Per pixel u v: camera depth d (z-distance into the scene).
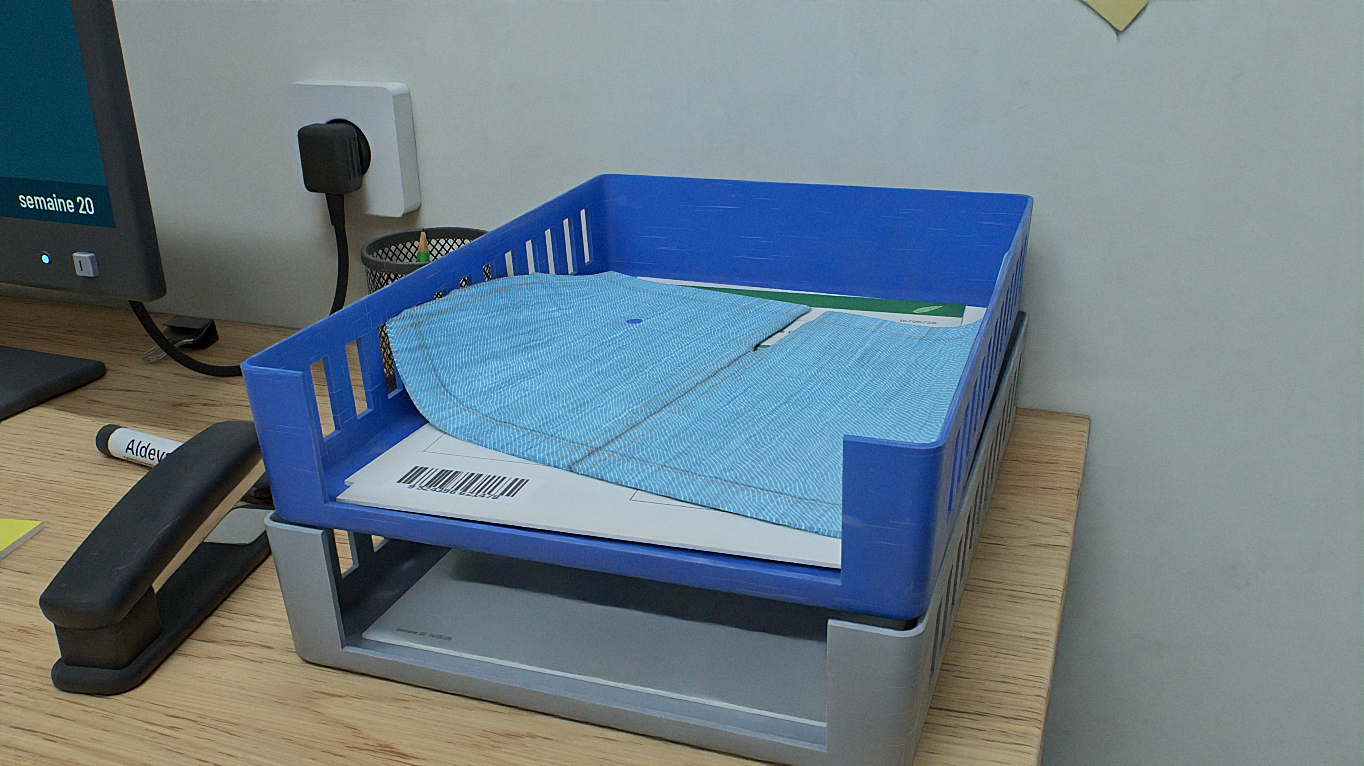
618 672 0.474
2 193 0.645
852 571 0.391
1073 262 0.688
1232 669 0.740
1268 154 0.634
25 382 0.771
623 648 0.490
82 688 0.478
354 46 0.800
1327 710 0.729
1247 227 0.650
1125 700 0.772
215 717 0.464
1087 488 0.732
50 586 0.476
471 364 0.568
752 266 0.729
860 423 0.517
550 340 0.617
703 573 0.411
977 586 0.538
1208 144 0.642
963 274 0.689
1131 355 0.695
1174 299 0.676
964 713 0.455
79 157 0.614
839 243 0.707
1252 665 0.735
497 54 0.766
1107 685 0.773
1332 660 0.717
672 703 0.459
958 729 0.447
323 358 0.495
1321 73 0.613
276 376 0.439
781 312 0.658
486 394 0.553
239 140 0.858
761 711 0.450
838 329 0.630
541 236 0.668
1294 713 0.736
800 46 0.698
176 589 0.537
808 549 0.425
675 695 0.461
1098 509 0.734
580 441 0.507
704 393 0.553
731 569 0.407
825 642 0.490
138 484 0.527
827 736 0.415
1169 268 0.671
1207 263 0.663
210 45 0.839
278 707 0.469
